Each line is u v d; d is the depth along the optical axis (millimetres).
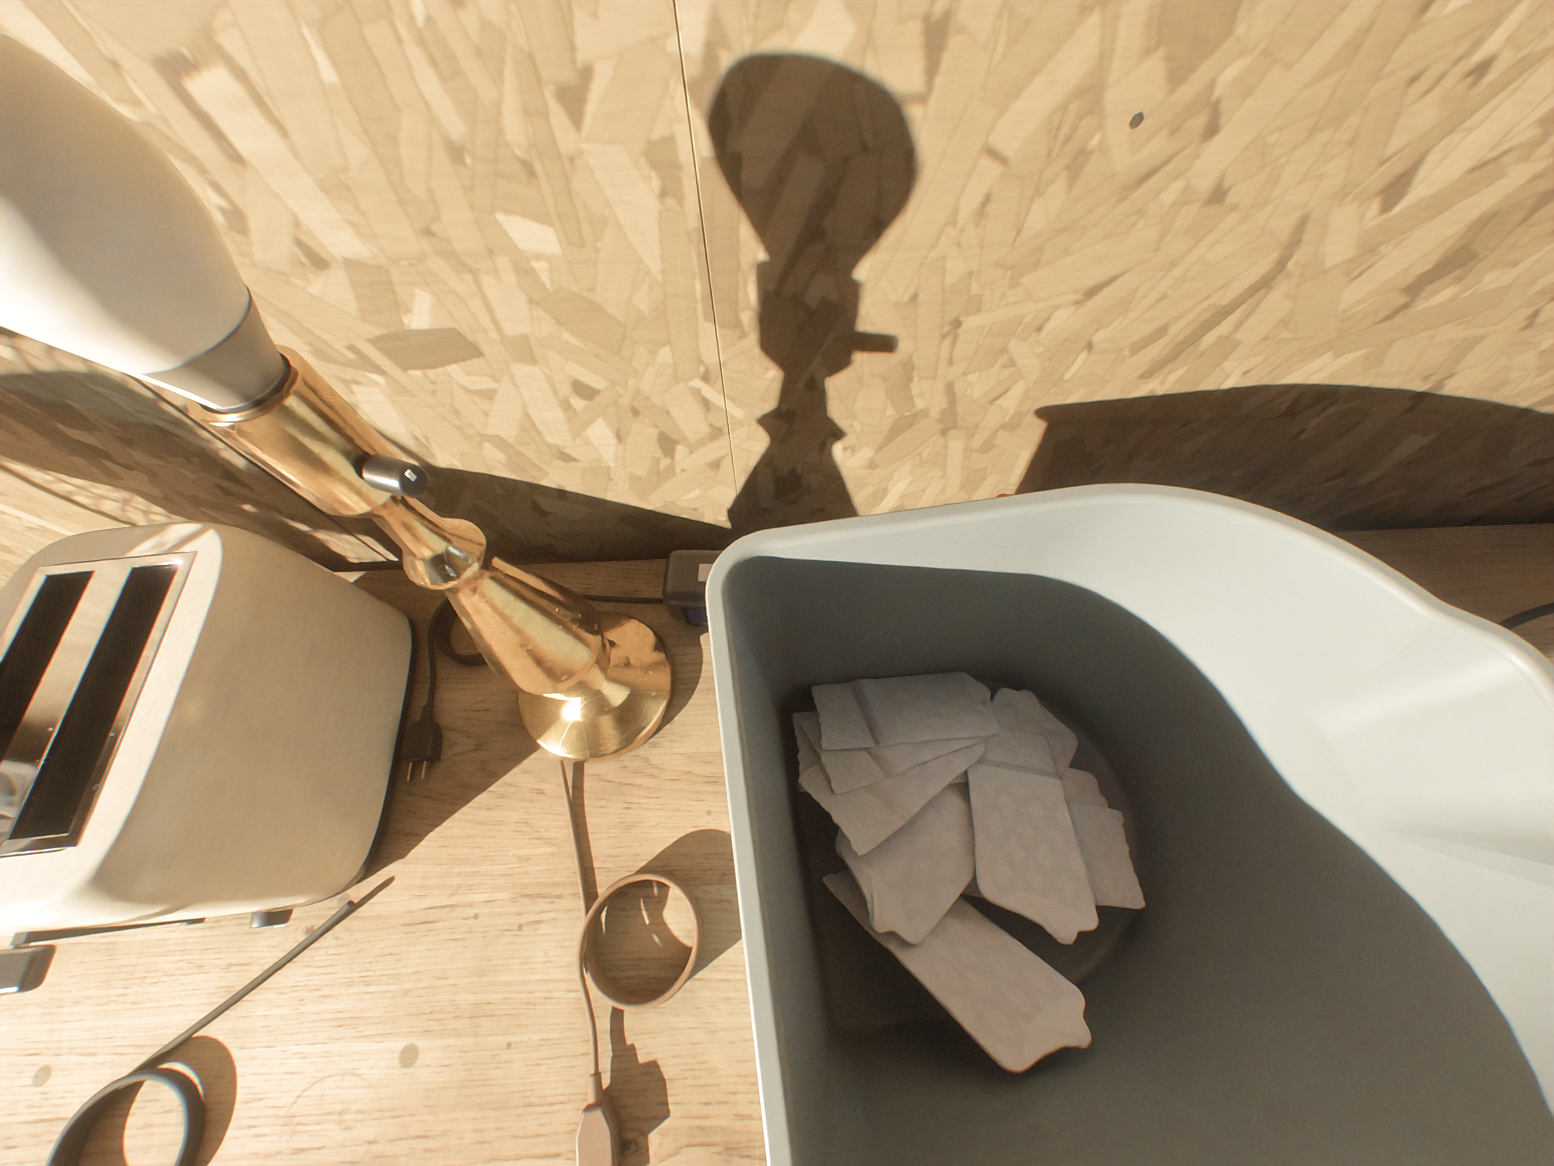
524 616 312
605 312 318
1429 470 489
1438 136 250
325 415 178
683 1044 384
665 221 273
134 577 342
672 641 515
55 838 273
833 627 351
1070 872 358
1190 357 362
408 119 232
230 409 163
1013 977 319
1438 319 341
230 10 200
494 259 287
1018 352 354
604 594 538
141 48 209
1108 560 304
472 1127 368
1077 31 213
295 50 211
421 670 509
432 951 412
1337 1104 218
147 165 120
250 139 236
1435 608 229
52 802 292
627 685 468
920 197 266
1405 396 402
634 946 410
